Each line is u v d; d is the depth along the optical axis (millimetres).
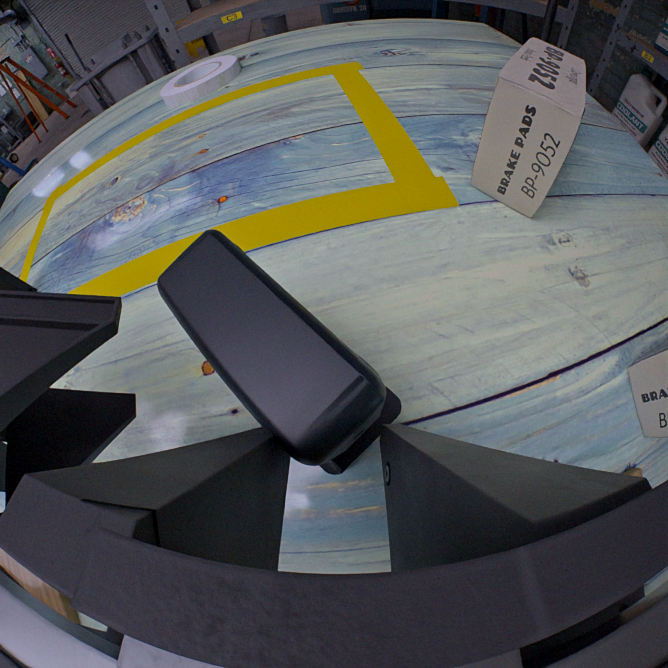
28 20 1693
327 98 279
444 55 307
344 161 237
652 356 120
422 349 179
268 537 66
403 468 72
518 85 112
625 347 154
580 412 149
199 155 274
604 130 228
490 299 182
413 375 175
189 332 95
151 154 299
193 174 264
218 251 102
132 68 804
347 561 145
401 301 190
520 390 162
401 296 191
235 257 100
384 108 260
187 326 95
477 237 198
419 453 58
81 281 246
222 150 270
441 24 373
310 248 212
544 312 174
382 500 155
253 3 405
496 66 290
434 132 239
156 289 222
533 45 138
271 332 89
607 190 198
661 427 110
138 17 3000
